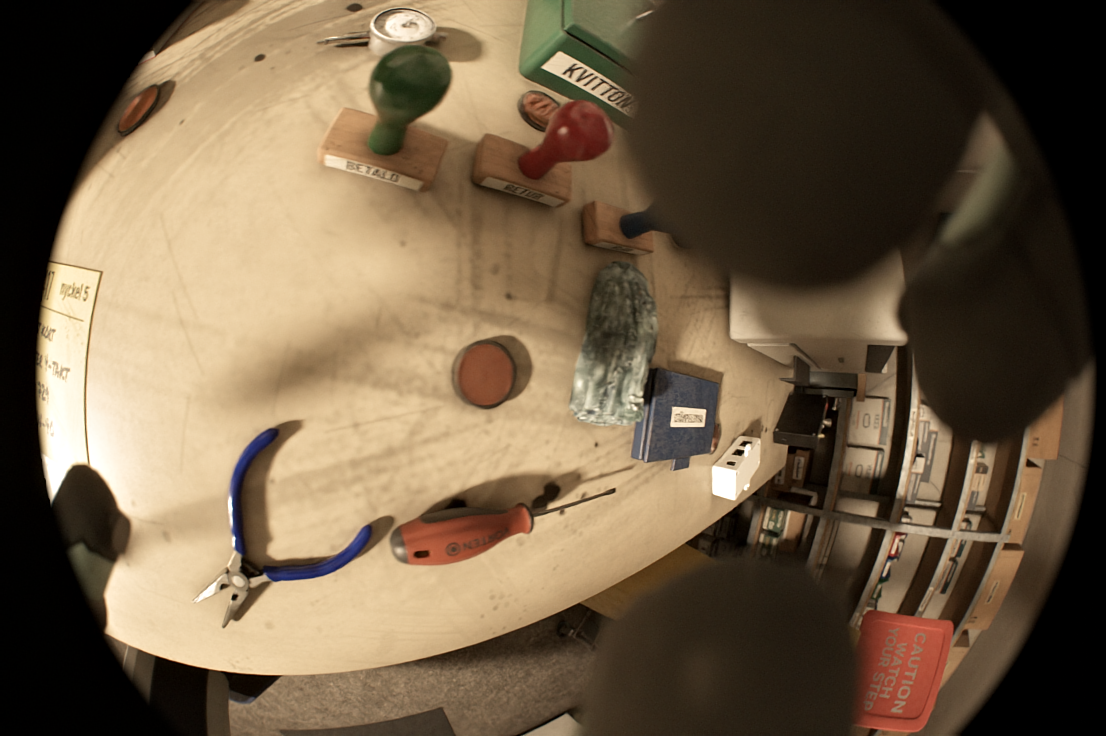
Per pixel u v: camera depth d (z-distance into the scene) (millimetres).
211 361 80
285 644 88
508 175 148
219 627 62
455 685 880
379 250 128
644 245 219
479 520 145
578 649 1305
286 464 105
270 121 77
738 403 381
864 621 324
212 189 66
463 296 157
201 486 74
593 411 191
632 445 244
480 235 160
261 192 85
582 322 207
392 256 132
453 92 136
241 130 67
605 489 230
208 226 70
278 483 102
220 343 83
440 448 153
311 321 111
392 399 137
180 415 69
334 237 113
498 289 169
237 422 90
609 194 219
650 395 239
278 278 99
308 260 107
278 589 94
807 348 323
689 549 639
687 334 289
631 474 248
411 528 128
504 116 160
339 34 80
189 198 58
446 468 155
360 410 128
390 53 59
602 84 169
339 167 104
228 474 85
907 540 953
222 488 82
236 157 70
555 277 192
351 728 550
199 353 76
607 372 183
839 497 1365
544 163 144
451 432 157
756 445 356
